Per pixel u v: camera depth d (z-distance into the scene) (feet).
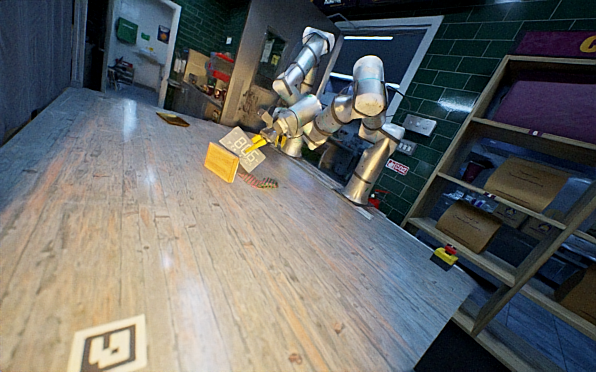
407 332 1.498
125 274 1.118
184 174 2.370
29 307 0.853
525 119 3.579
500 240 8.742
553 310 3.104
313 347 1.145
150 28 20.275
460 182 4.020
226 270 1.390
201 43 14.418
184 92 11.850
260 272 1.486
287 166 4.379
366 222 3.170
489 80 4.171
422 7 5.194
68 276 1.007
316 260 1.856
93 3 11.014
